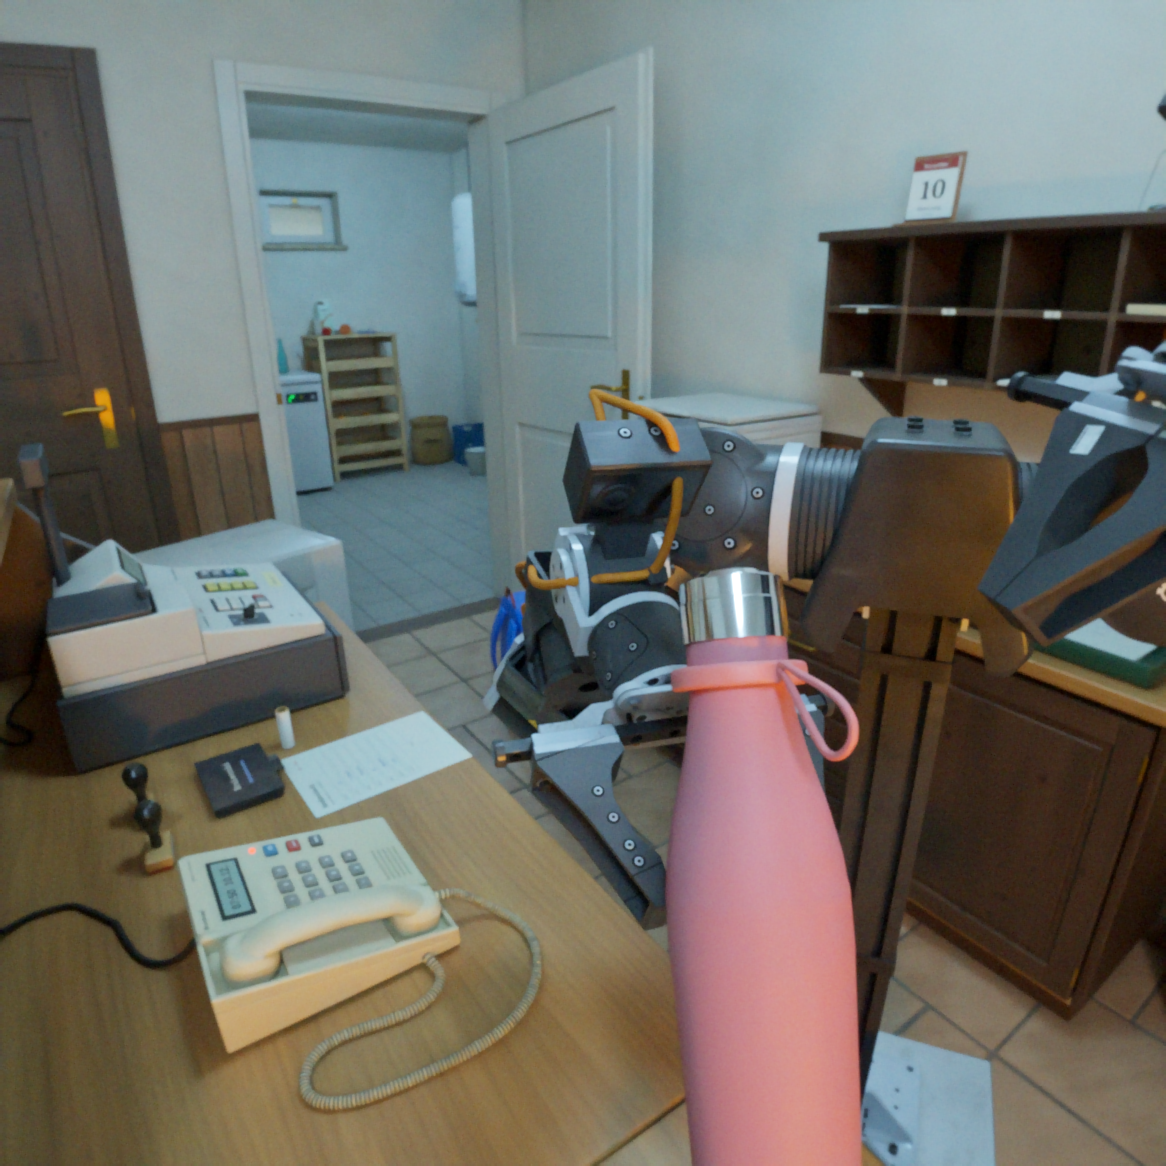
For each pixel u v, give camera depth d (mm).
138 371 2352
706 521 536
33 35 1958
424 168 6052
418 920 668
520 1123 531
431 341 6515
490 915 725
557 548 455
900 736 552
